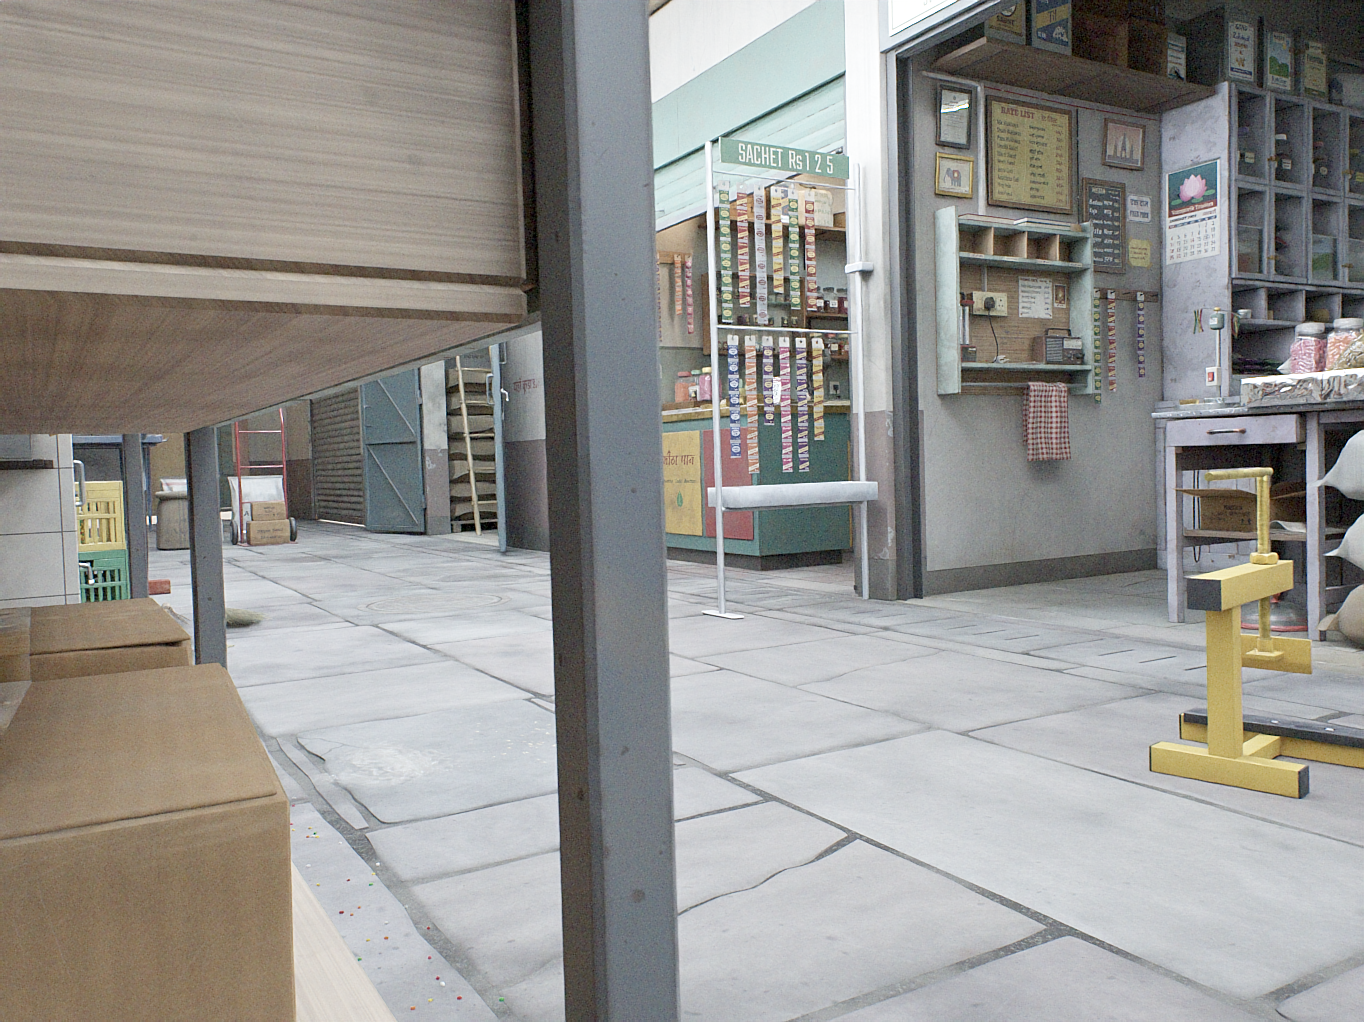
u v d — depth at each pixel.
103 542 4.457
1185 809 1.726
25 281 0.305
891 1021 1.110
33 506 2.554
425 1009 1.162
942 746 2.129
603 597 0.355
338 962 0.779
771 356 4.077
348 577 5.885
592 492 0.352
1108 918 1.337
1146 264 5.017
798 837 1.640
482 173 0.371
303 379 0.584
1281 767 1.787
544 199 0.366
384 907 1.434
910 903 1.394
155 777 0.475
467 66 0.368
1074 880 1.456
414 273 0.361
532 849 1.630
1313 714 2.308
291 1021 0.451
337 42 0.346
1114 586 4.505
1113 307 4.865
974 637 3.368
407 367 0.596
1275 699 2.469
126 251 0.317
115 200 0.315
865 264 4.240
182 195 0.324
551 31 0.355
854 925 1.334
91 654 0.851
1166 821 1.673
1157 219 5.055
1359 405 2.965
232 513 9.192
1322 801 1.754
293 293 0.340
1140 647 3.119
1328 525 3.416
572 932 0.374
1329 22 5.712
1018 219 4.484
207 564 1.282
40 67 0.306
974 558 4.503
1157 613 3.743
